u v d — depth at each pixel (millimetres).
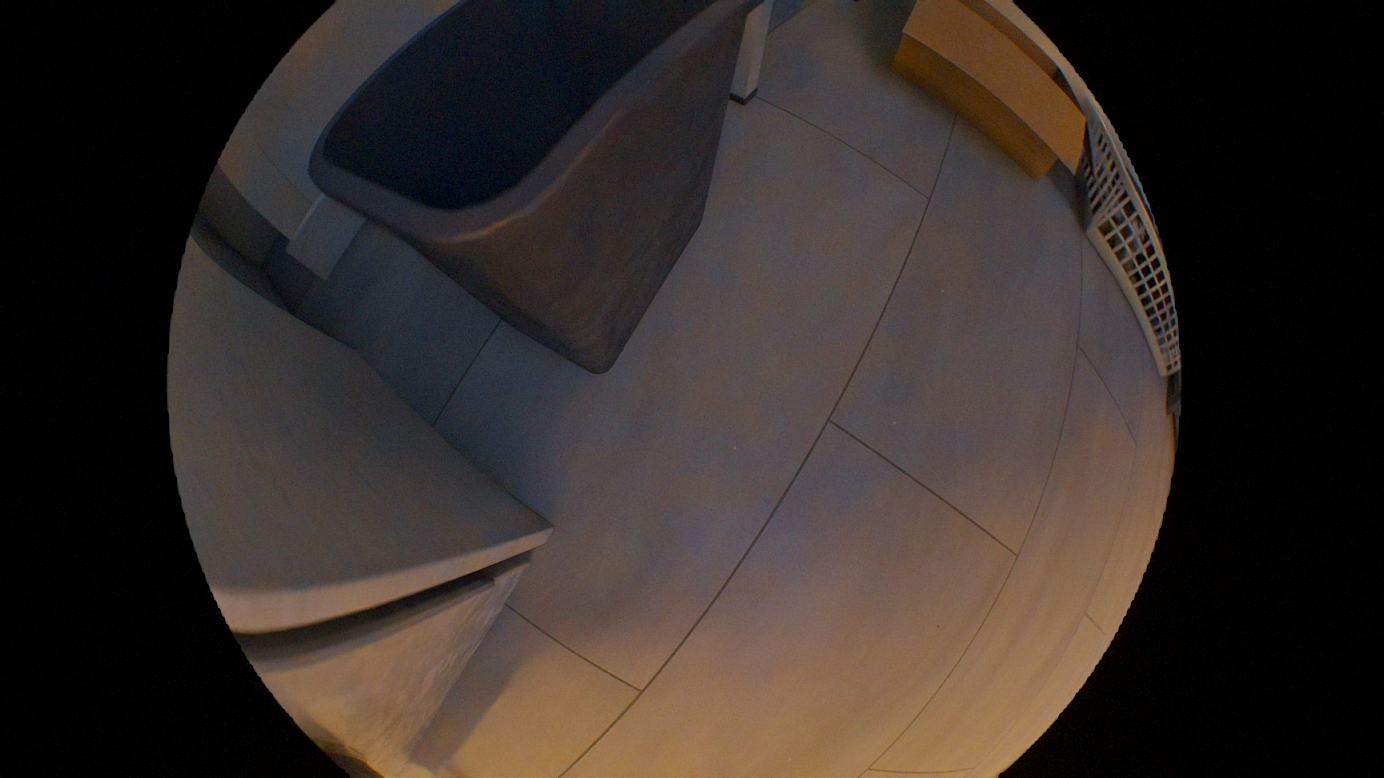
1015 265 455
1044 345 433
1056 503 393
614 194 199
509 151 308
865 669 366
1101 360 430
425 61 178
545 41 257
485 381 426
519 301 219
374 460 225
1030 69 284
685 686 367
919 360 429
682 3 219
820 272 447
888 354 430
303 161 309
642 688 367
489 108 259
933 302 442
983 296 445
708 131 277
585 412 420
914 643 369
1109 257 437
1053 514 390
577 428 417
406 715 217
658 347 431
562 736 351
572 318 257
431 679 242
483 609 295
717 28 153
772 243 453
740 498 404
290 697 57
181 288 75
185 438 55
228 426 99
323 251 421
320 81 243
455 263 204
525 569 361
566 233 177
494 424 417
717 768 342
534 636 377
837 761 338
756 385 424
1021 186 485
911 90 515
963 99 473
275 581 71
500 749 342
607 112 137
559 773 338
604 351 360
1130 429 406
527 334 407
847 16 559
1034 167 466
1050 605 362
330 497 146
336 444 196
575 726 355
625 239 253
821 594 385
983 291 446
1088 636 330
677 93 189
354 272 454
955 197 472
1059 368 427
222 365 119
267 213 294
